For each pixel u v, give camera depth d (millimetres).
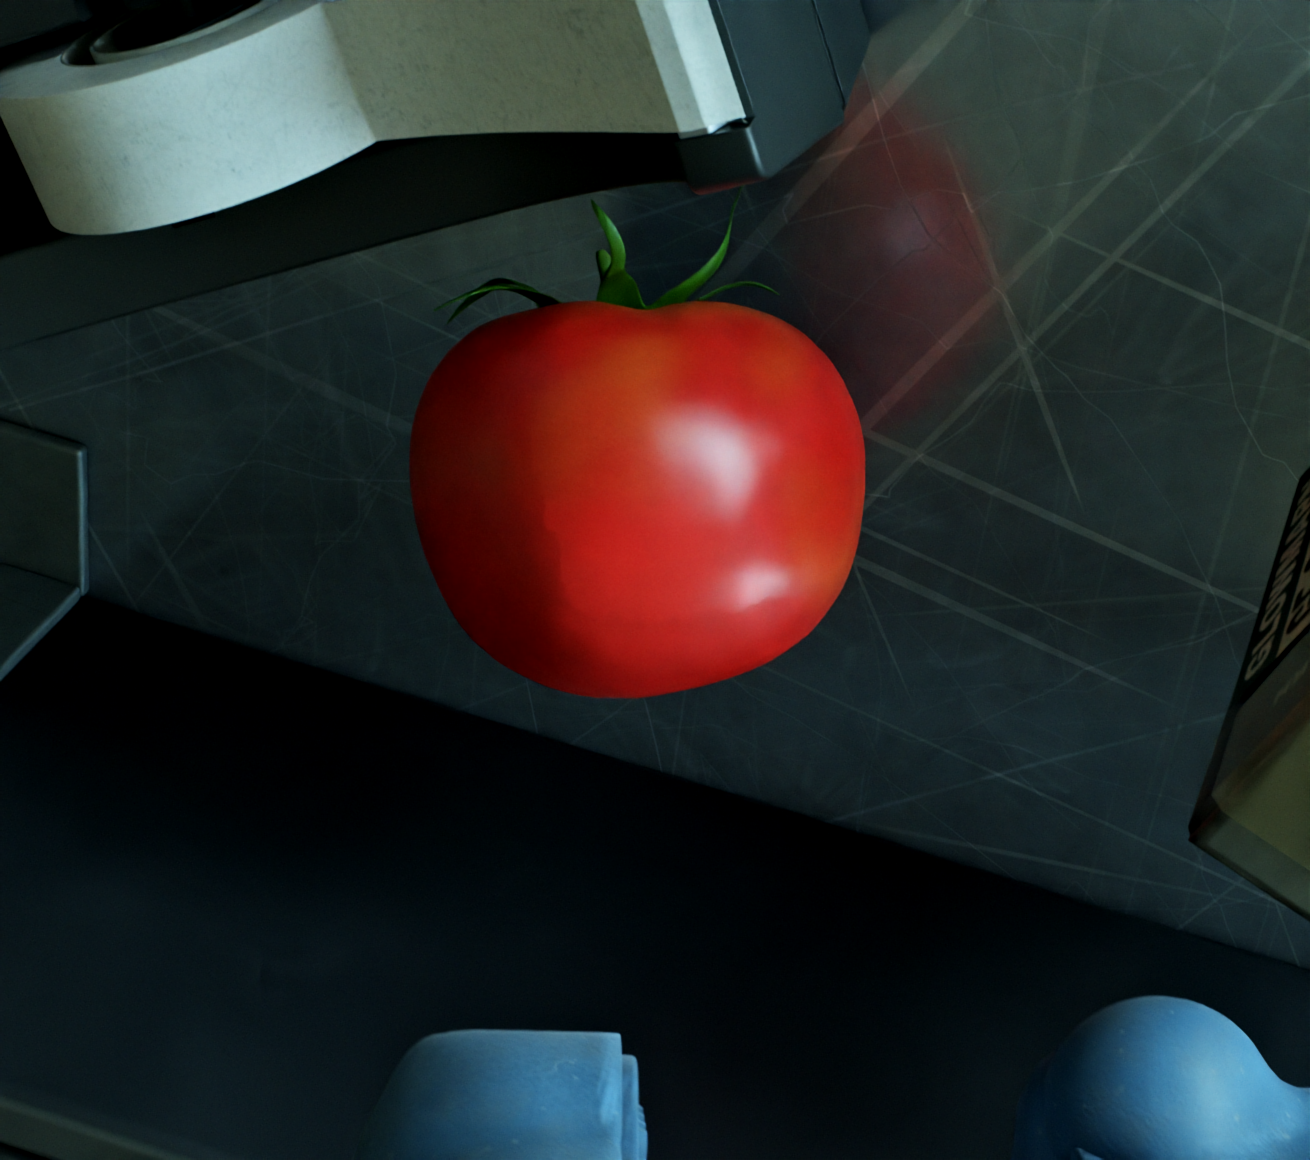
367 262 431
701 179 333
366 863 441
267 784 452
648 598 369
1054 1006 441
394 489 455
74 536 474
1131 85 382
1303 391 401
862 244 407
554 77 339
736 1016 427
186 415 457
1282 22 372
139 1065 399
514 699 473
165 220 359
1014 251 401
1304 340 397
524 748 470
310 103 357
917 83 391
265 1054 405
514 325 376
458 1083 214
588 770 468
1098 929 457
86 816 439
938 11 384
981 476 424
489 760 466
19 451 467
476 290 383
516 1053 216
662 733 468
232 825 443
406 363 440
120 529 475
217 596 477
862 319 414
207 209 358
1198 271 395
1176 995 448
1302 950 458
